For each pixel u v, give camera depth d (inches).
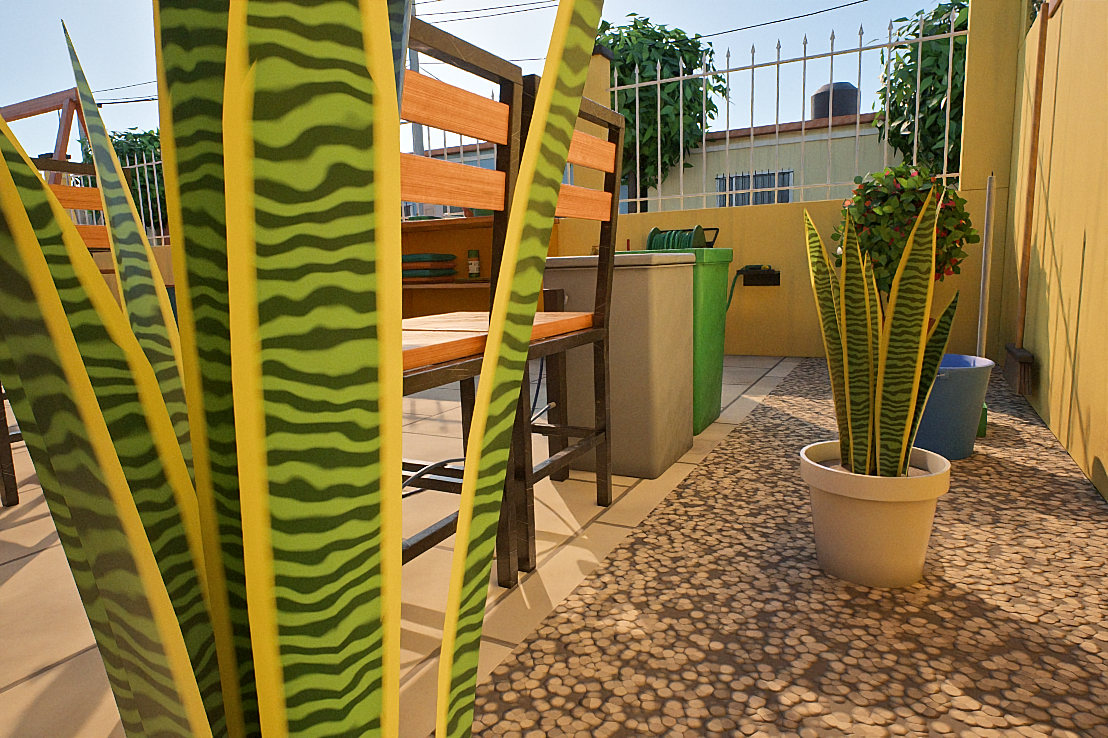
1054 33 91.71
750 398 108.01
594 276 69.12
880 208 115.40
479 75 39.54
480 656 39.16
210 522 11.59
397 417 10.35
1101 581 45.44
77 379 6.16
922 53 419.08
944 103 412.86
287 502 9.78
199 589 12.94
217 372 10.92
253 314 9.10
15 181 11.00
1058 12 89.69
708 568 49.30
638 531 56.46
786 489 65.40
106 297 11.92
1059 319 80.73
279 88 8.41
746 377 126.97
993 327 132.58
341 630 10.42
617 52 491.77
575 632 41.36
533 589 47.01
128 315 13.74
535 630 41.74
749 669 37.06
